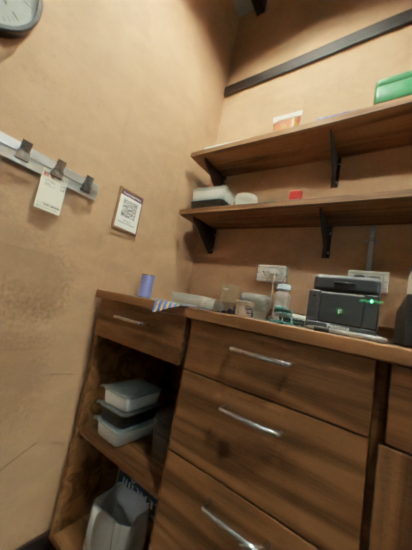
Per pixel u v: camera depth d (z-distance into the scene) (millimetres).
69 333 875
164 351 708
